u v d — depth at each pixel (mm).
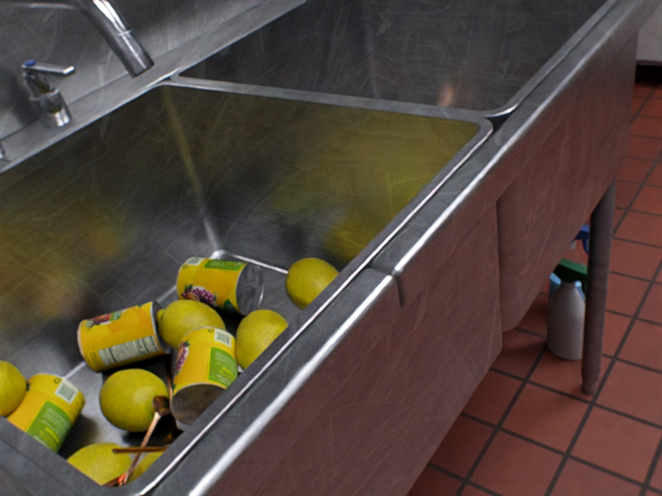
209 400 761
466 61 1194
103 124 867
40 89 835
